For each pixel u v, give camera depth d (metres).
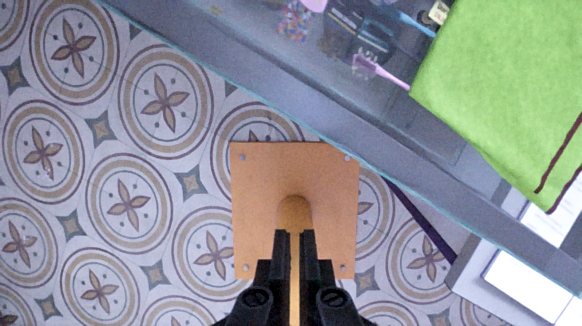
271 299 0.105
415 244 1.324
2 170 1.260
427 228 0.646
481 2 0.220
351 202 1.275
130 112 1.217
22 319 1.397
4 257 1.336
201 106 1.214
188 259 1.333
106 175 1.264
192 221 1.301
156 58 1.180
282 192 1.266
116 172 1.262
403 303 1.379
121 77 1.193
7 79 1.189
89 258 1.334
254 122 1.227
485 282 0.491
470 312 1.390
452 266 0.515
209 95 1.207
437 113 0.236
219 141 1.240
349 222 1.291
